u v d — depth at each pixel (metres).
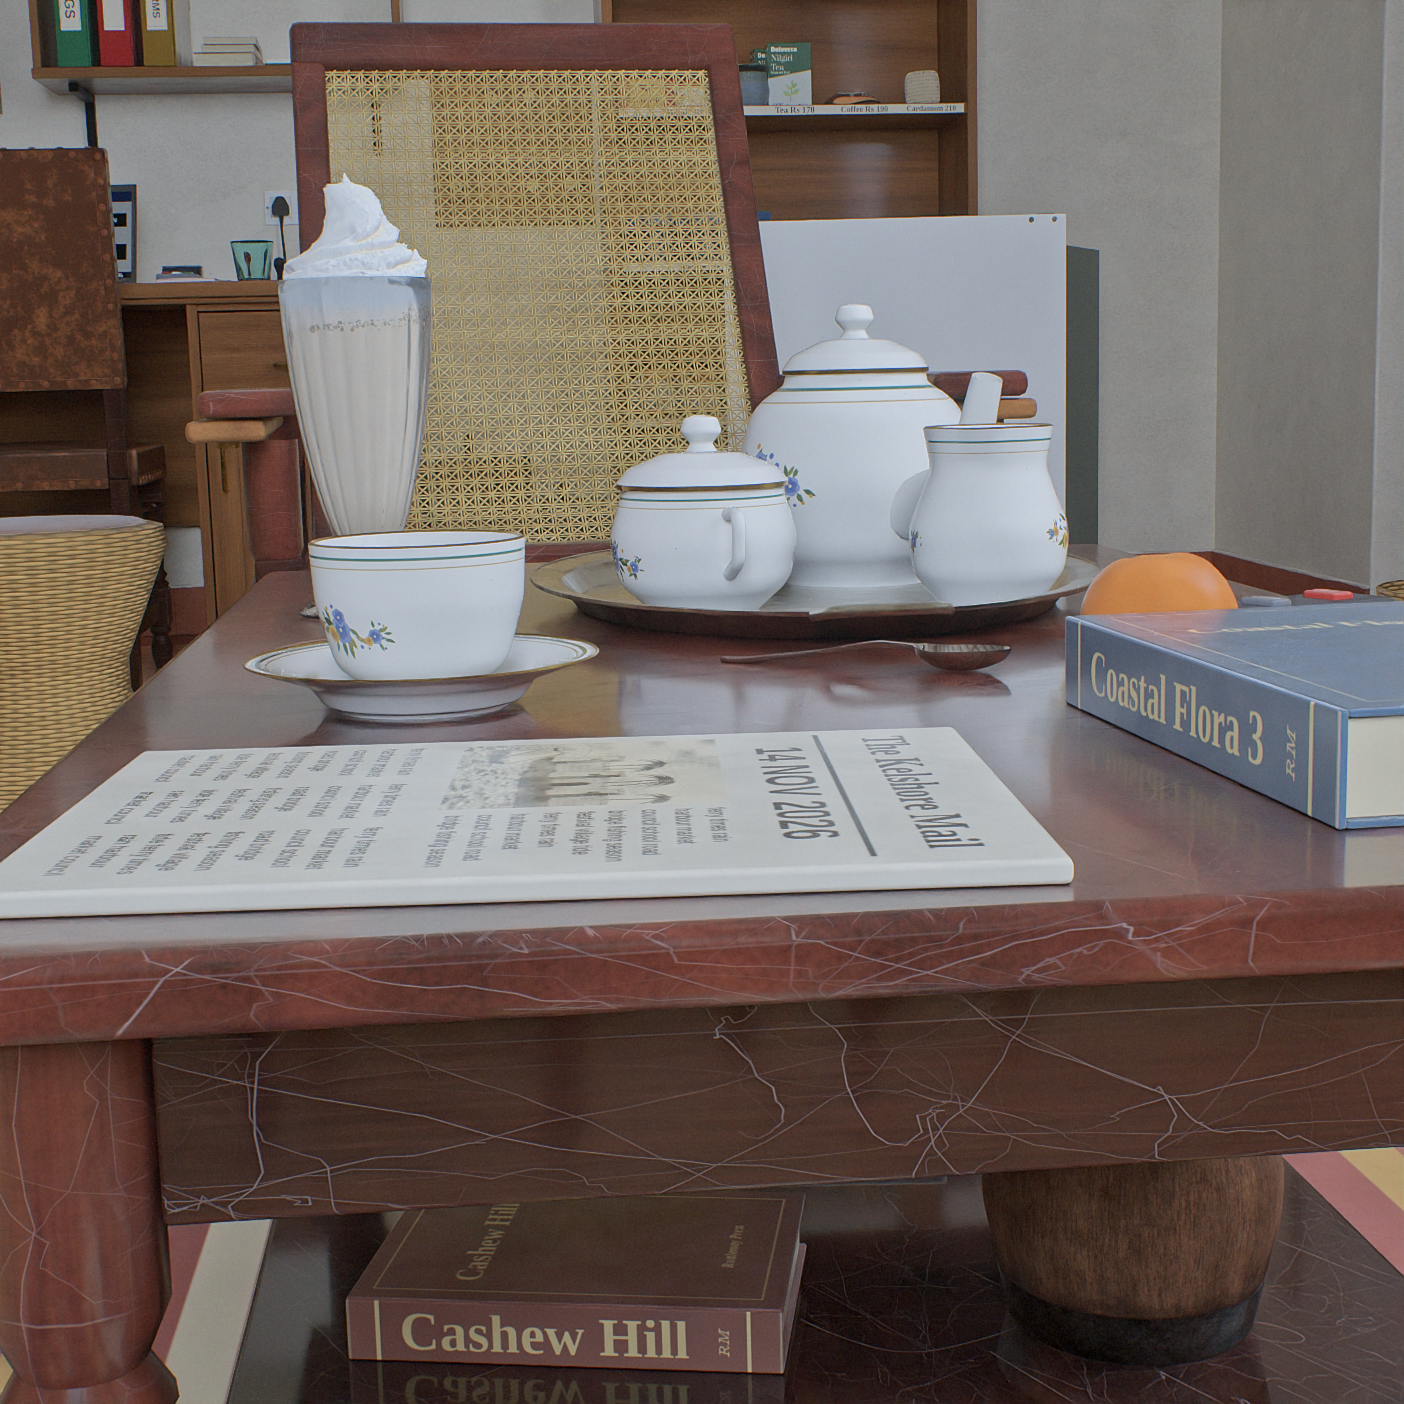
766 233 3.279
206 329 4.029
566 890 0.522
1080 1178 0.867
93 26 4.360
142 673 4.154
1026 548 1.063
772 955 0.500
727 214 2.799
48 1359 0.522
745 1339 0.883
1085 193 4.841
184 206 4.640
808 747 0.689
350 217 1.130
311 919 0.512
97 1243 0.518
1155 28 4.799
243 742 0.767
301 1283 0.985
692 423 1.078
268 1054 0.528
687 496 1.050
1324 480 4.328
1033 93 4.794
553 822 0.583
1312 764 0.593
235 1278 1.323
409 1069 0.532
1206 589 0.832
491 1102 0.536
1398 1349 0.892
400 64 2.805
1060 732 0.745
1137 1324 0.875
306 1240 1.034
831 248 3.282
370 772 0.664
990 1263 0.988
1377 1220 1.367
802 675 0.899
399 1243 0.959
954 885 0.526
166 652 4.212
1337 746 0.577
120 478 3.776
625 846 0.552
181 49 4.410
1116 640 0.748
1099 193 4.845
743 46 4.684
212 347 4.035
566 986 0.496
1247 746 0.638
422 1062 0.532
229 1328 1.253
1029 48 4.777
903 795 0.608
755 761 0.667
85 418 4.645
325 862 0.542
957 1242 1.012
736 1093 0.542
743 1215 0.981
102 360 3.731
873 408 1.194
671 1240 0.955
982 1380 0.874
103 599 2.632
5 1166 0.513
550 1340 0.894
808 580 1.237
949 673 0.894
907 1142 0.549
